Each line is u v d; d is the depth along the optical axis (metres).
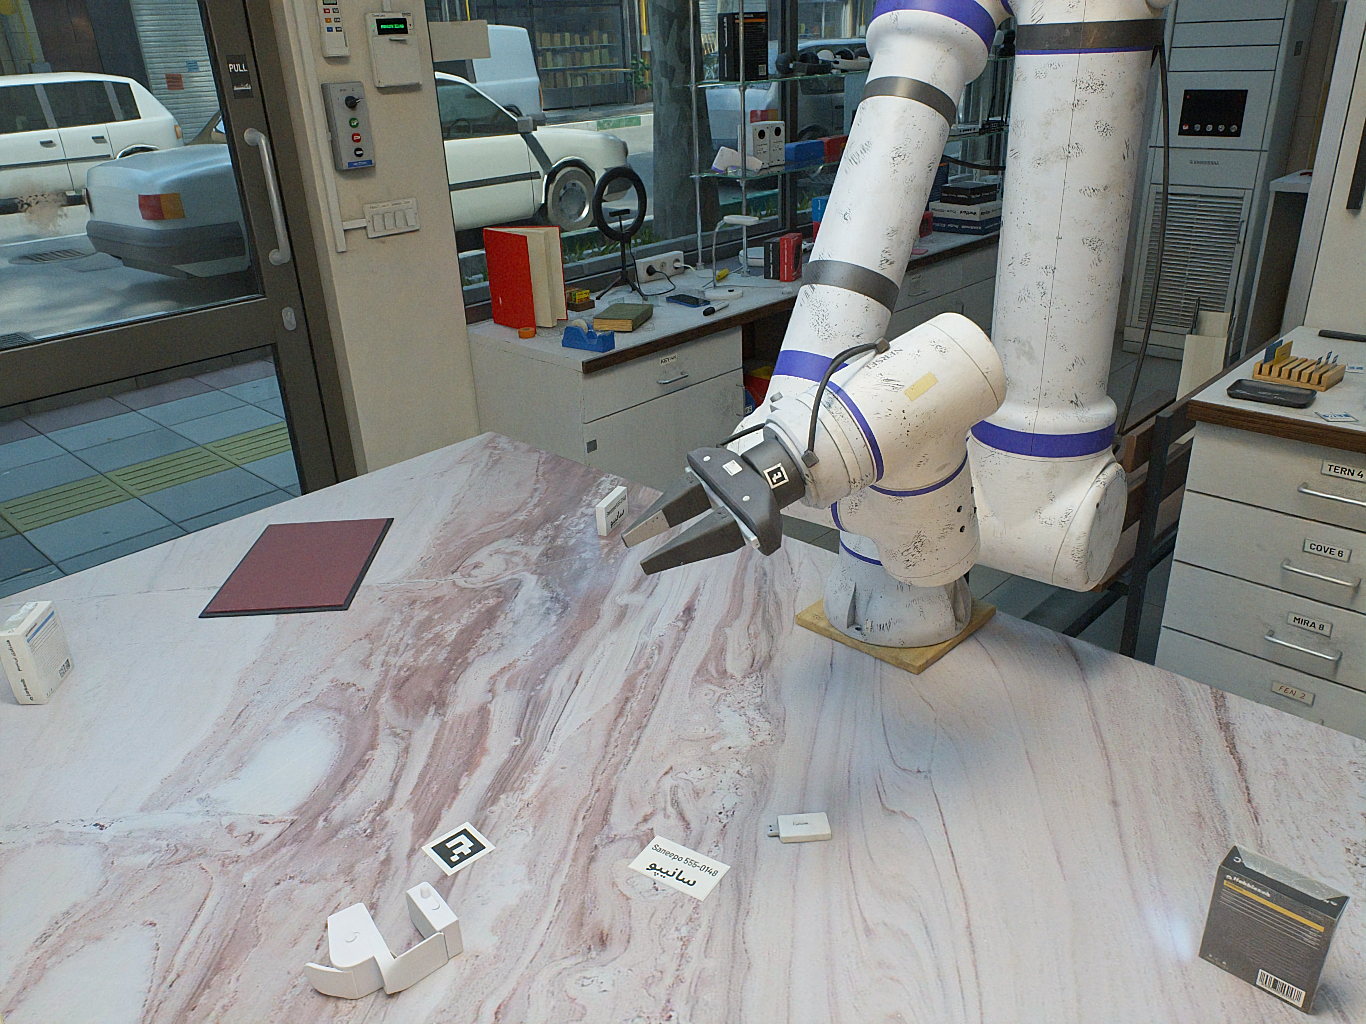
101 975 0.939
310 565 1.657
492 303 3.183
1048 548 1.171
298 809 1.134
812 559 1.618
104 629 1.512
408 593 1.573
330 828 1.104
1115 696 1.259
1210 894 0.971
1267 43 4.271
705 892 0.998
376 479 1.996
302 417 2.909
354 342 2.879
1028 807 1.088
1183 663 2.043
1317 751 1.151
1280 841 1.029
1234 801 1.084
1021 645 1.371
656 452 3.115
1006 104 5.071
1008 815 1.079
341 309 2.825
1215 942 0.889
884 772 1.149
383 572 1.640
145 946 0.968
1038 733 1.201
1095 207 1.047
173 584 1.633
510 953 0.943
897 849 1.041
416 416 3.086
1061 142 1.029
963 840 1.049
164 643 1.469
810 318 1.038
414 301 2.980
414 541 1.738
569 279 3.484
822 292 1.036
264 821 1.119
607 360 2.846
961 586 1.376
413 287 2.966
